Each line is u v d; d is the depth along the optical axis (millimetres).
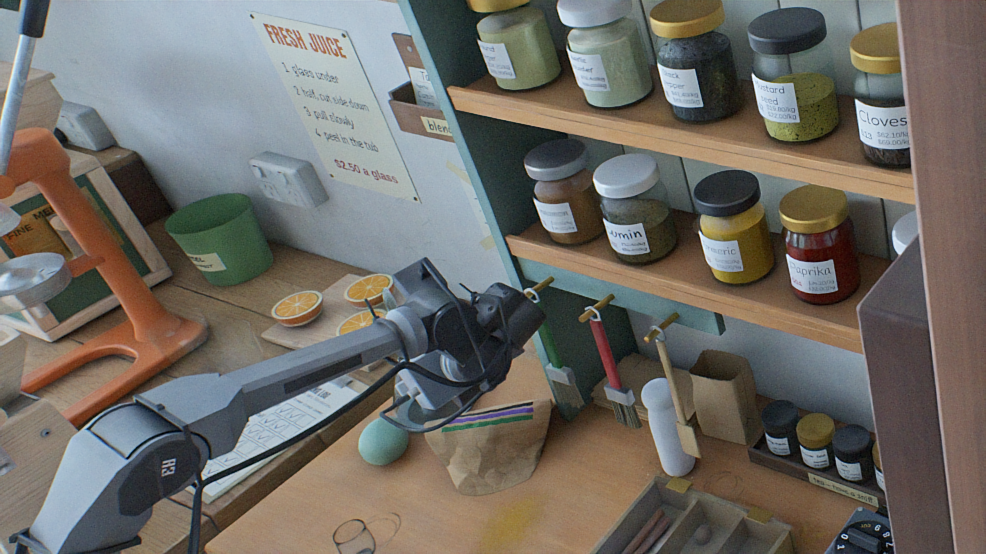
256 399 1021
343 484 1484
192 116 1927
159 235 2114
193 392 1002
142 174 2124
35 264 1685
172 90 1907
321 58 1615
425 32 1190
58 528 941
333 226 1905
